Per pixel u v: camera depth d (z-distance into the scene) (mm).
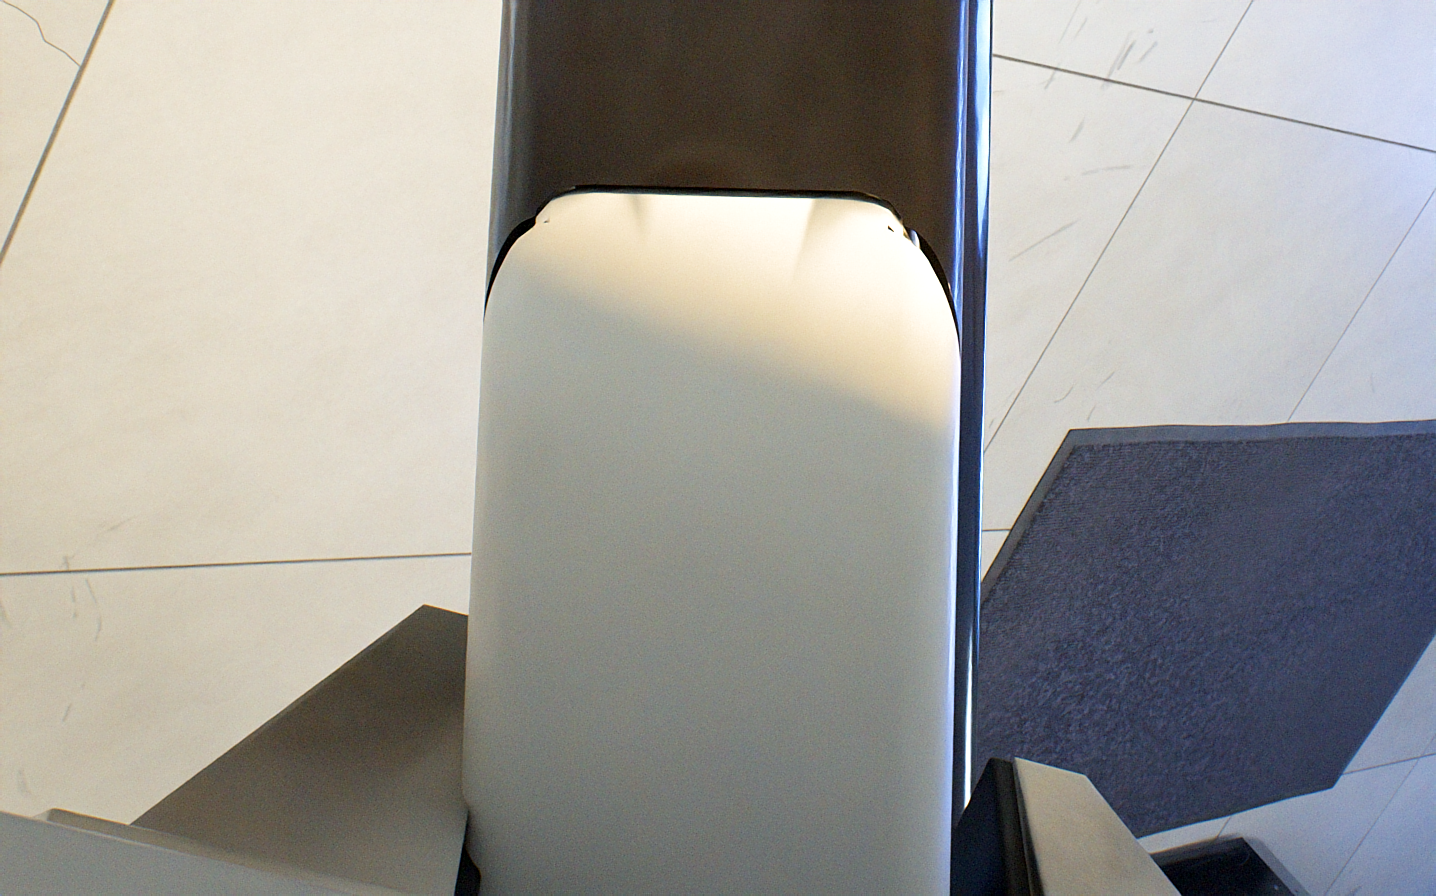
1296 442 3041
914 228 135
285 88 1630
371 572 1987
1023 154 2269
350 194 1726
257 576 1896
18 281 1575
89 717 1862
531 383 134
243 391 1769
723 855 130
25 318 1596
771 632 131
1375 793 4106
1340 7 2502
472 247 1842
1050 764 3112
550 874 131
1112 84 2301
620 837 131
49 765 1863
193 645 1893
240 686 1960
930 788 131
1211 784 3541
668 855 130
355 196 1731
